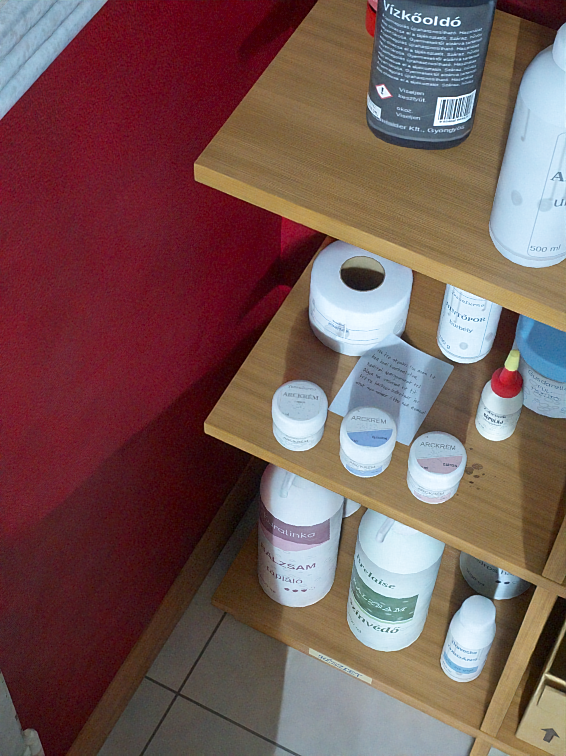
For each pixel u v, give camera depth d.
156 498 1.403
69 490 1.168
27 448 1.051
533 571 1.152
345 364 1.268
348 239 0.937
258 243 1.370
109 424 1.192
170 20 0.976
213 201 1.204
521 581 1.495
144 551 1.440
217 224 1.238
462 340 1.238
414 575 1.339
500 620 1.518
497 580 1.489
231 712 1.555
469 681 1.477
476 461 1.212
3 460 1.019
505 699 1.362
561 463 1.213
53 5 0.804
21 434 1.030
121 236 1.051
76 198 0.953
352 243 0.938
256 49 1.151
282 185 0.945
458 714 1.456
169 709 1.555
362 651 1.493
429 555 1.330
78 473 1.172
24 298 0.942
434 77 0.907
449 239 0.921
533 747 1.437
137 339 1.171
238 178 0.948
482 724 1.433
